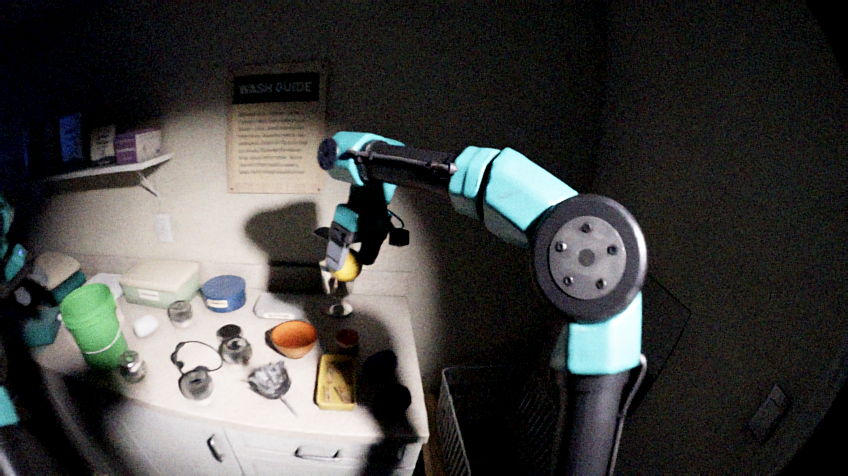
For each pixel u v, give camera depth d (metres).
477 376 1.226
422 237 1.123
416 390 0.786
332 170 0.485
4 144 0.847
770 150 0.264
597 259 0.228
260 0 0.766
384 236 0.619
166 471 0.871
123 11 0.707
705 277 0.511
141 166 0.801
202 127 0.945
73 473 0.975
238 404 0.696
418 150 0.395
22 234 1.076
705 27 0.336
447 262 1.164
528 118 0.940
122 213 1.063
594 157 0.983
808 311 0.176
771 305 0.290
